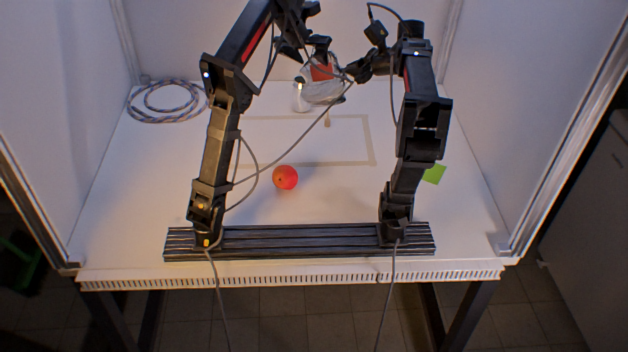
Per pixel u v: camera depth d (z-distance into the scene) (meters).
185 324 1.957
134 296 2.046
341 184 1.350
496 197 1.308
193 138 1.480
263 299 2.053
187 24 1.566
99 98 1.384
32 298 2.024
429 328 1.760
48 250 1.063
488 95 1.350
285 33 1.112
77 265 1.110
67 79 1.183
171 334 1.924
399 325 1.982
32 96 1.019
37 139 1.037
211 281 1.130
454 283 2.141
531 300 2.089
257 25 0.969
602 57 0.816
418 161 0.879
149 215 1.245
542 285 2.147
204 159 1.042
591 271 1.856
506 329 1.983
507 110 1.235
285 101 1.641
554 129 1.019
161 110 1.565
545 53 1.050
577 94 0.936
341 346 1.908
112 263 1.132
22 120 0.979
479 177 1.388
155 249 1.165
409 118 0.833
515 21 1.184
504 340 1.947
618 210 1.696
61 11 1.157
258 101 1.636
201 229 1.094
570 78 0.959
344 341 1.924
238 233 1.171
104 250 1.159
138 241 1.182
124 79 1.600
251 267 1.139
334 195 1.318
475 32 1.435
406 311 2.031
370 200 1.308
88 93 1.307
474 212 1.286
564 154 0.938
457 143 1.500
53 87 1.112
